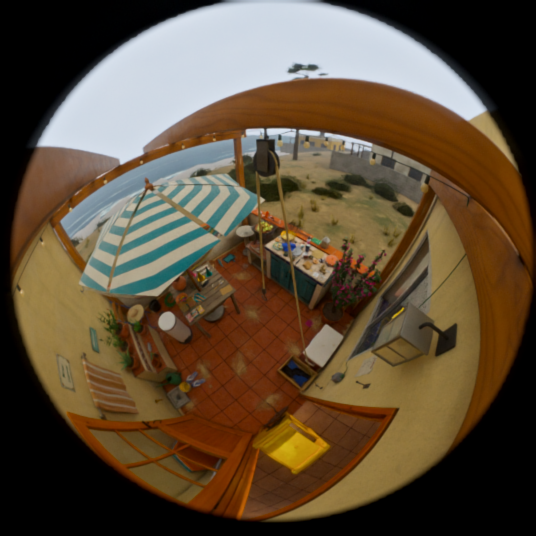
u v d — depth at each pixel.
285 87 0.165
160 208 0.930
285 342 2.338
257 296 2.942
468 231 0.220
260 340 2.361
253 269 3.400
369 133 0.145
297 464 0.572
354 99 0.123
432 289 0.533
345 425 1.291
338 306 2.032
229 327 2.501
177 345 2.182
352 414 0.487
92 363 0.577
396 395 0.308
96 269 0.682
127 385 0.923
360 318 2.092
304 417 1.480
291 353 2.209
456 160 0.072
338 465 0.739
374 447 0.158
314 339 2.029
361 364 0.857
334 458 0.869
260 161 0.325
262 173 0.349
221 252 3.679
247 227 3.439
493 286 0.079
